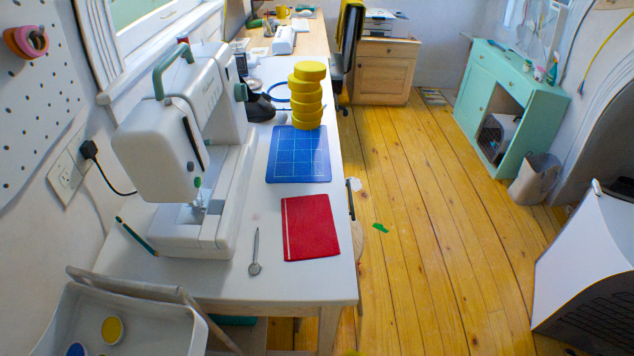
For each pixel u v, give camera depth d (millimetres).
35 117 307
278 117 803
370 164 1832
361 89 2274
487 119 1768
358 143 2001
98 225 521
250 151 653
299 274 476
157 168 340
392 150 1942
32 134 303
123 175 629
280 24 1758
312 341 1041
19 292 270
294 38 1407
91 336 336
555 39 1183
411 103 2453
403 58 2074
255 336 885
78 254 440
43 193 347
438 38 2387
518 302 1075
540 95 1251
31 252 300
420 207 1554
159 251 467
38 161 321
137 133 310
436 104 2422
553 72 1228
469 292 1157
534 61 1584
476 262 1272
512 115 1683
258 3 1545
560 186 1387
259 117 808
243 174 572
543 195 1462
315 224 552
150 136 309
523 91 1330
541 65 1374
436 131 2125
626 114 982
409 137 2060
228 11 1496
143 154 323
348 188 738
